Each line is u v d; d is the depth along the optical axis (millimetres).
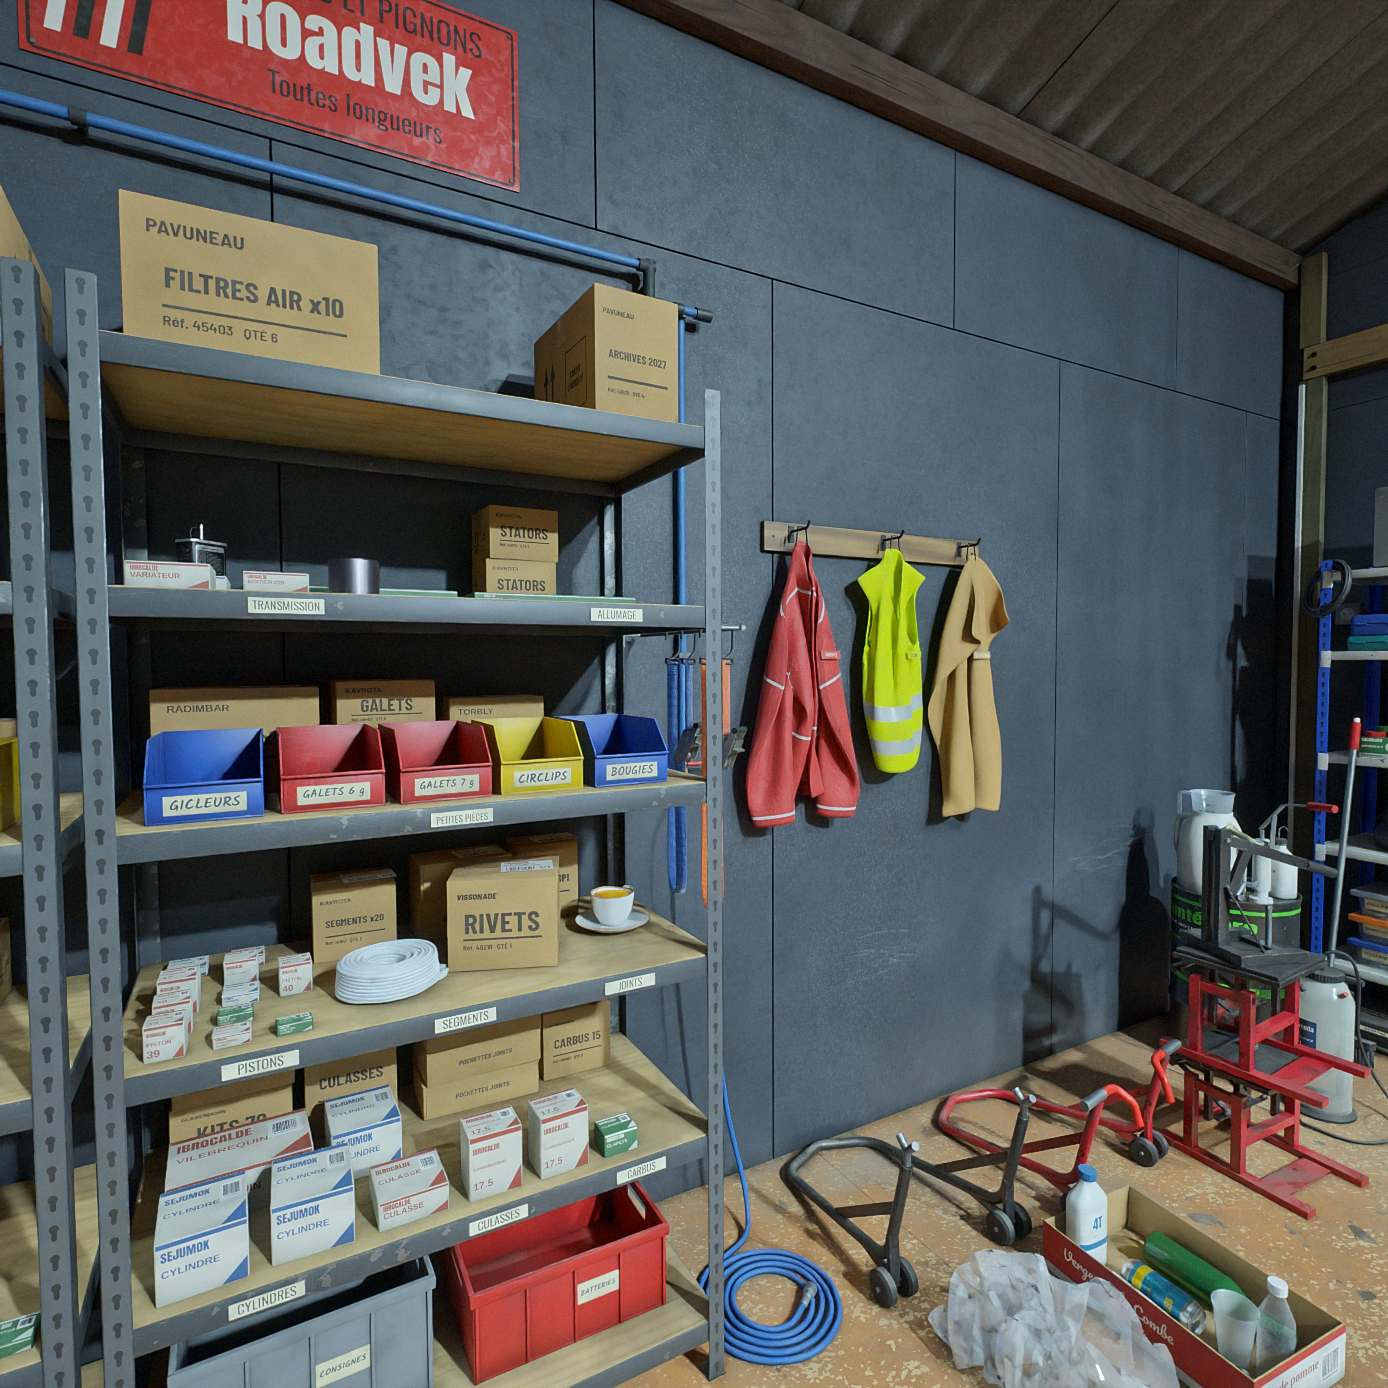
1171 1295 1709
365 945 1555
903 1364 1619
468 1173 1376
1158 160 2828
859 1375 1594
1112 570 2963
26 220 1416
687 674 1771
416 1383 1411
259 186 1588
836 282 2295
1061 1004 2901
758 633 2204
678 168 2038
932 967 2575
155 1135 1537
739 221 2131
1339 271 3326
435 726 1549
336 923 1529
